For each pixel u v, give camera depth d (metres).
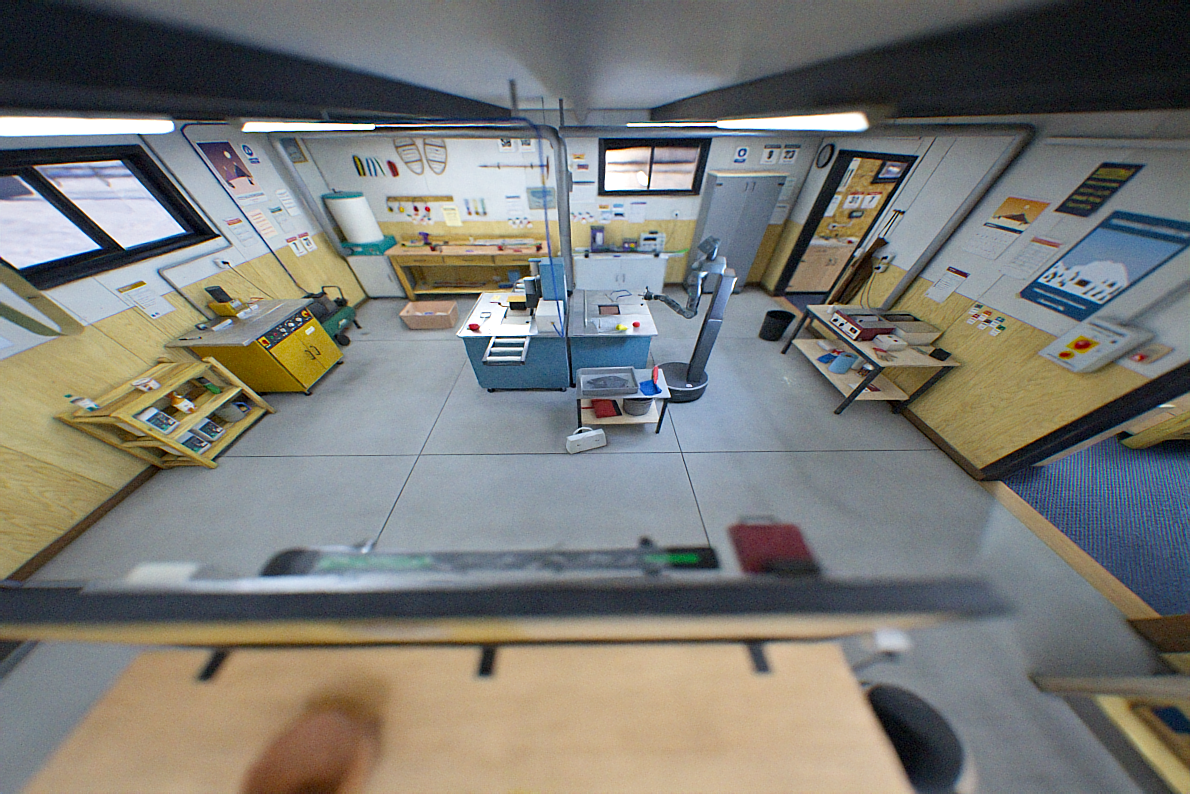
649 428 3.057
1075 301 2.059
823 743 0.921
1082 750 1.473
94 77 0.575
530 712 0.972
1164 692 1.275
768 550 1.127
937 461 2.743
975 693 1.622
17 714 1.579
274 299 3.423
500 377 3.270
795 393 3.448
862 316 2.993
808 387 3.526
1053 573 2.054
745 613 0.714
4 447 1.990
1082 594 1.962
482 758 0.902
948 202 2.769
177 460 2.686
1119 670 1.688
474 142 4.187
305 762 0.890
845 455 2.797
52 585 1.996
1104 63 0.530
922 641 1.786
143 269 2.631
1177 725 1.361
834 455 2.797
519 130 2.526
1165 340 1.744
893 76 0.888
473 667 1.054
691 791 0.856
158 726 0.953
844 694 1.000
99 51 0.581
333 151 4.245
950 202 2.754
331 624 0.730
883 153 3.350
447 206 4.758
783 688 1.011
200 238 3.007
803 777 0.873
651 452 2.834
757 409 3.256
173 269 2.824
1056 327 2.147
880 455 2.795
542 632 0.935
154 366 2.689
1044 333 2.203
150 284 2.672
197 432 2.713
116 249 2.552
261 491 2.544
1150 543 2.199
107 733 0.942
